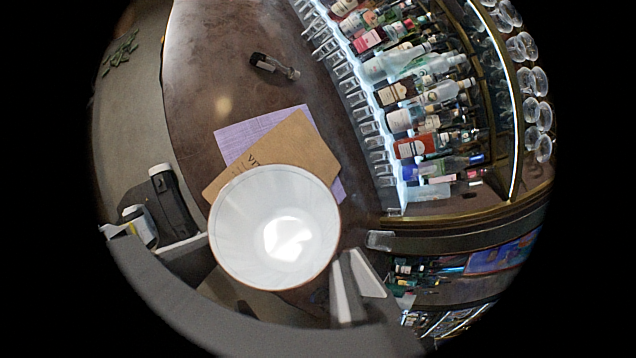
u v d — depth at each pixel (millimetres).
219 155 218
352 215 428
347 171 456
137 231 132
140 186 389
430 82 339
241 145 250
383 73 407
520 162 118
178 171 740
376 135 490
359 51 419
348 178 452
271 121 307
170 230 475
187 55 181
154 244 195
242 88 272
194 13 175
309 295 243
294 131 340
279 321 732
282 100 341
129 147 409
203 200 179
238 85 266
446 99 380
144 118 545
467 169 468
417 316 463
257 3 334
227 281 689
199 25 193
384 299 65
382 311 51
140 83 479
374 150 515
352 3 350
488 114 328
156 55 571
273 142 296
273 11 382
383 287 74
